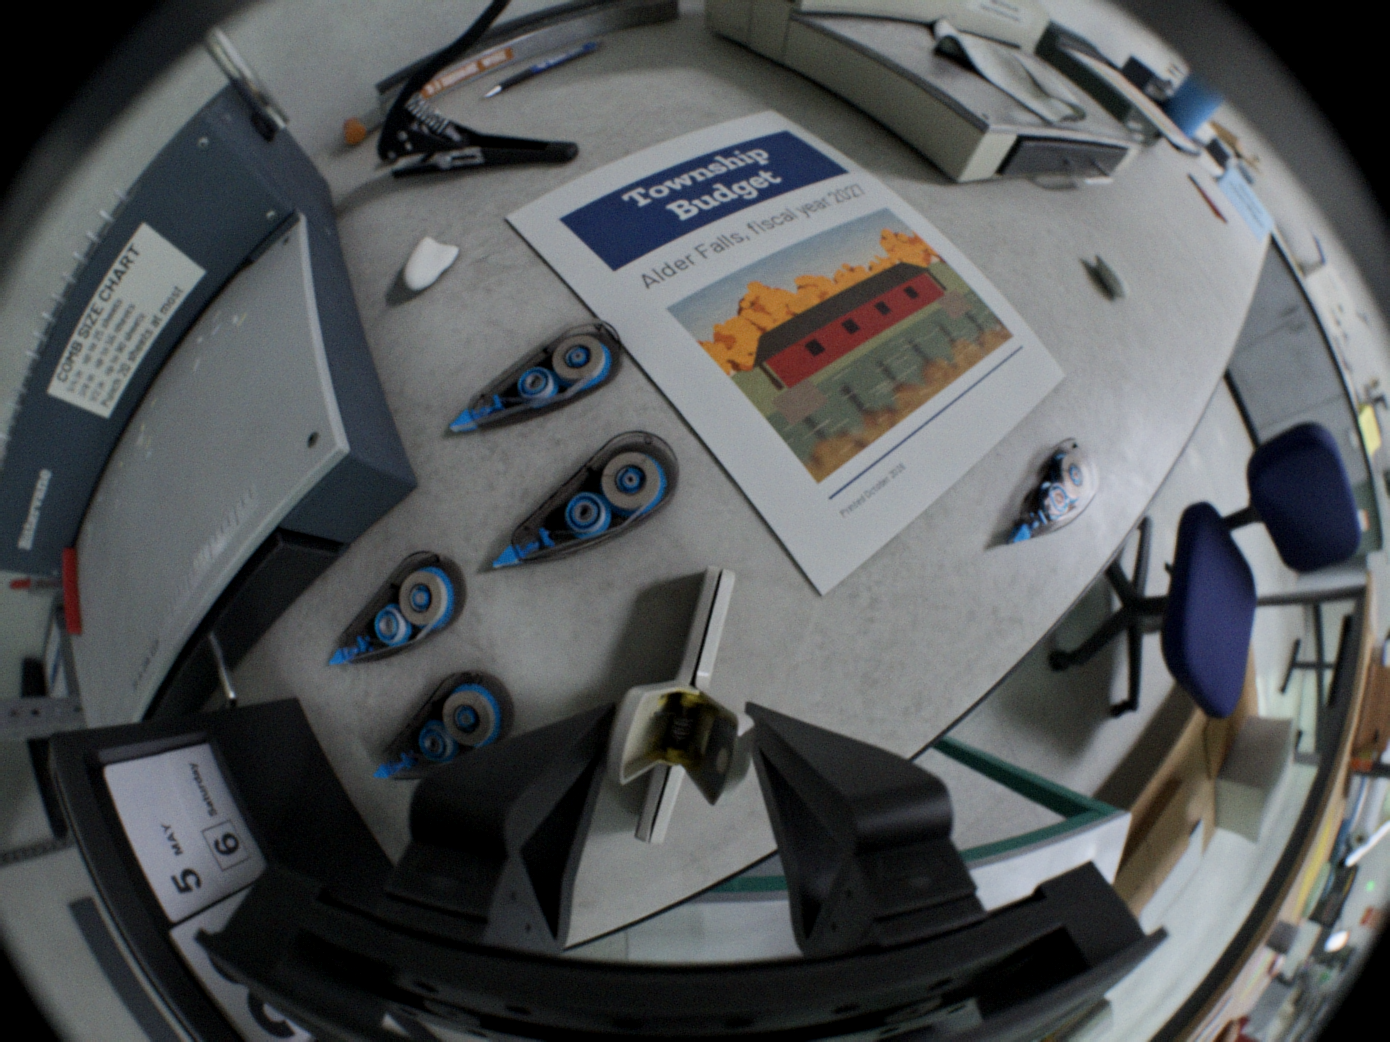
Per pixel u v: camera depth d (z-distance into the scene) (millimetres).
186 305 117
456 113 224
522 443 190
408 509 188
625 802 175
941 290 197
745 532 186
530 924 64
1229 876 885
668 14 235
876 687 179
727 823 174
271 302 133
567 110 218
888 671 180
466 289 200
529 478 188
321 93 170
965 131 162
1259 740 665
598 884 171
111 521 124
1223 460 1128
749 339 193
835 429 188
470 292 199
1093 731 1031
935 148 193
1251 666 817
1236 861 893
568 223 201
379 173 217
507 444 190
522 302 198
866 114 218
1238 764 707
